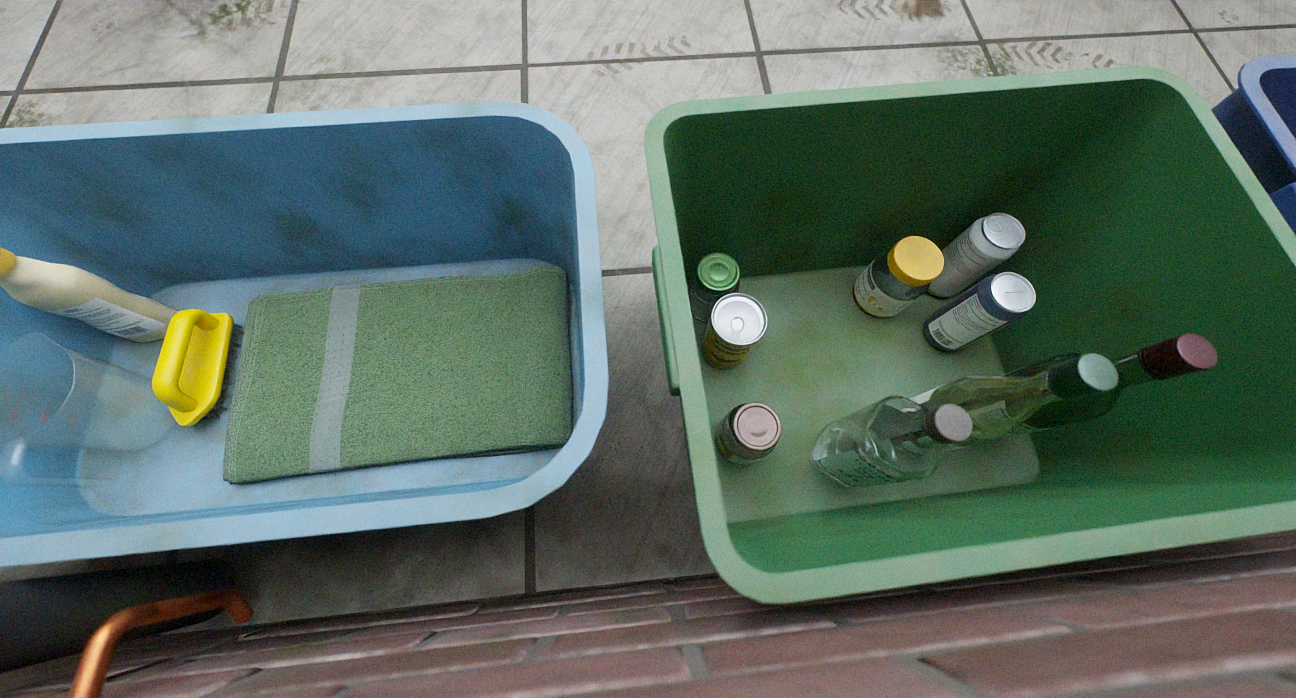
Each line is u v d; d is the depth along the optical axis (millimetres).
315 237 674
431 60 915
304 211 628
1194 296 484
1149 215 516
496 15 960
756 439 569
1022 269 671
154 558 612
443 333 697
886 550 353
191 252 676
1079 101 504
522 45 936
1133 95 504
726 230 637
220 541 375
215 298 730
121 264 674
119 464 644
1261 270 435
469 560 620
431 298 713
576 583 614
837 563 331
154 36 921
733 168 531
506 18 958
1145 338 530
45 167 532
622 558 625
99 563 609
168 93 874
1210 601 303
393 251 717
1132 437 551
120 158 531
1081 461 611
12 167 527
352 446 640
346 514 384
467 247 725
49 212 586
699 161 515
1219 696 184
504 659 336
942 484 659
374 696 284
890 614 353
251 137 523
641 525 639
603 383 426
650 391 702
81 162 530
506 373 678
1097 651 238
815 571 322
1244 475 449
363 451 640
